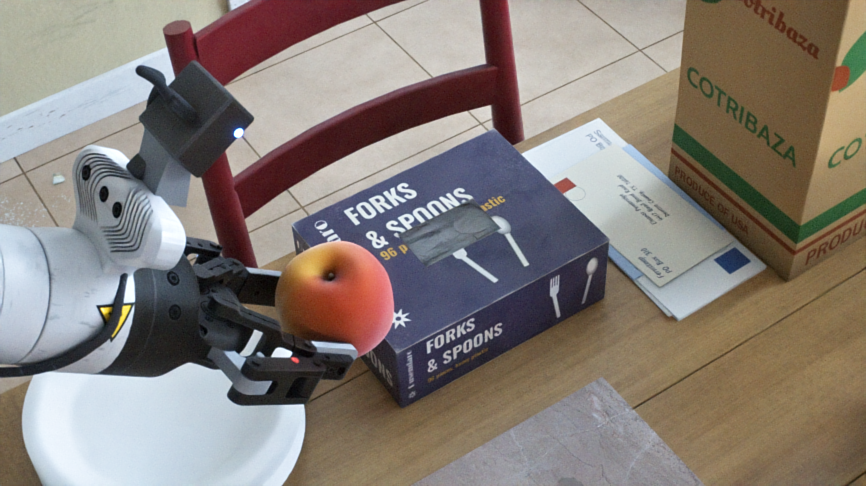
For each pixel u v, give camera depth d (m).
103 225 0.684
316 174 2.420
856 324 1.167
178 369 1.100
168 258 0.666
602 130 1.340
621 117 1.358
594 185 1.284
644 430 1.095
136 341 0.697
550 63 2.616
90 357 0.684
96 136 2.507
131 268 0.687
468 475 1.071
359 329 0.813
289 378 0.744
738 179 1.197
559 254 1.130
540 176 1.195
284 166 1.310
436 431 1.103
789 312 1.179
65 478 1.009
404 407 1.118
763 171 1.160
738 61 1.122
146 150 0.686
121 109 2.552
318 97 2.564
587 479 1.065
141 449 1.046
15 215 2.370
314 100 2.559
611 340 1.163
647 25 2.692
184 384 1.089
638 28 2.686
